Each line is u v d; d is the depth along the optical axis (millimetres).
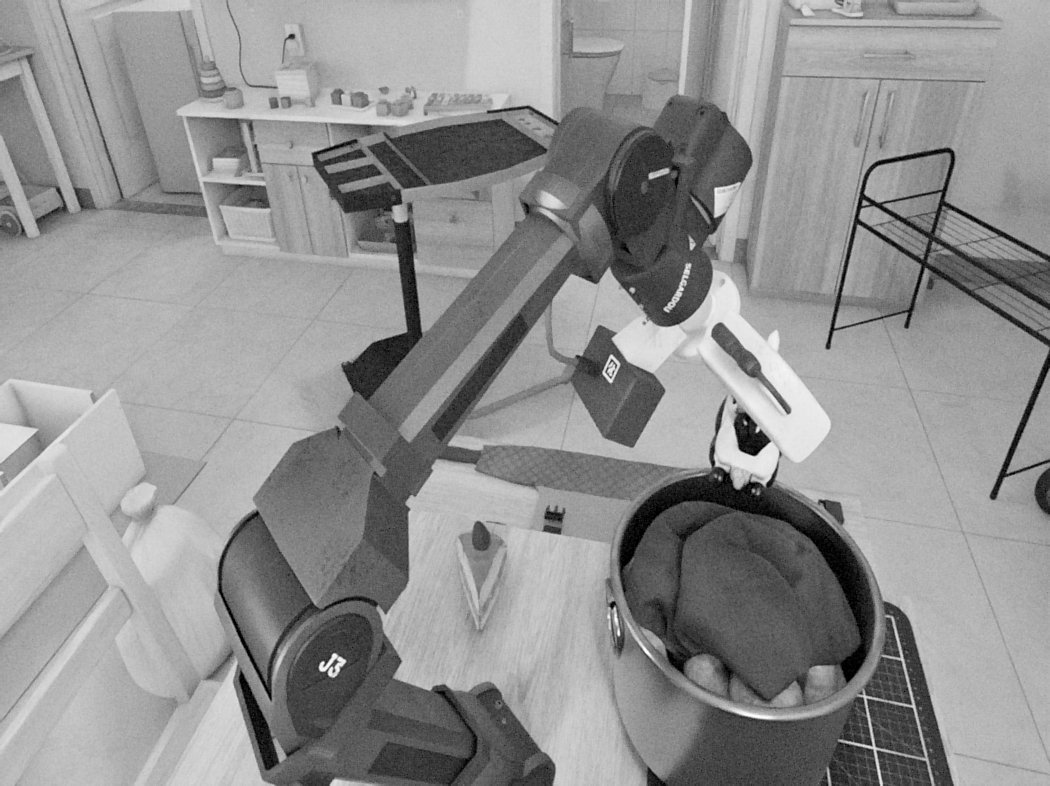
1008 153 2632
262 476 2132
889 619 782
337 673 325
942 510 1930
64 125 3630
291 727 319
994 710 1489
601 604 814
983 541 1841
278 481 350
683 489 712
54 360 2675
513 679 744
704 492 719
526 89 2958
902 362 2472
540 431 2249
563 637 782
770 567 604
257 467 2164
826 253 2653
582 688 734
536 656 765
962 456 2092
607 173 366
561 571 853
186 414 2384
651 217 394
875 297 2689
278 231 3137
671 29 4918
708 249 3194
